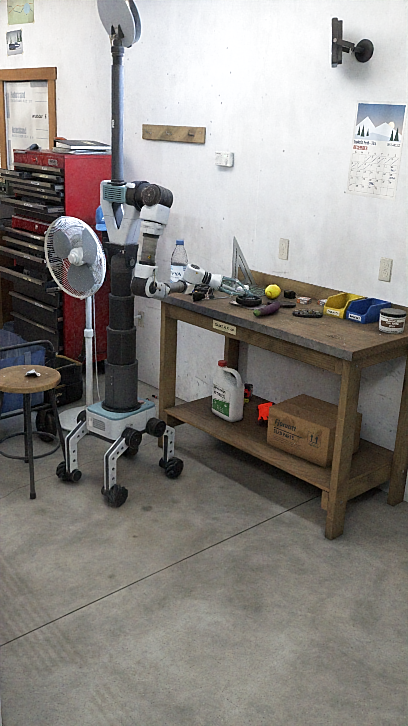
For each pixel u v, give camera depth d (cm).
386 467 347.6
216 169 416.6
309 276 379.9
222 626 265.2
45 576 289.7
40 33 525.1
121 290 336.0
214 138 413.2
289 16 358.9
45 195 469.8
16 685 233.7
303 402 362.3
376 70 328.6
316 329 320.6
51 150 497.2
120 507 343.5
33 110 553.5
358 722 224.9
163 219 315.1
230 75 395.2
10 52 560.4
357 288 358.5
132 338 344.2
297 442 347.0
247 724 222.4
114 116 311.9
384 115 329.6
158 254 470.6
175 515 338.5
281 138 376.9
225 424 382.4
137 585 286.5
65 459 368.0
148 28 437.6
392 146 329.4
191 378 468.8
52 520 330.0
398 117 324.5
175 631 261.6
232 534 324.9
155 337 489.5
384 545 321.3
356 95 338.8
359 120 339.8
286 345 321.5
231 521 335.5
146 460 392.0
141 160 465.8
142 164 465.8
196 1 404.0
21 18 540.0
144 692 233.1
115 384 347.6
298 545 318.5
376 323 334.7
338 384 378.8
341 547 318.4
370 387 363.8
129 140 471.2
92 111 495.4
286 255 388.2
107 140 488.8
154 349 492.8
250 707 228.9
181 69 422.9
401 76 320.0
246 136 394.7
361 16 329.2
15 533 318.5
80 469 378.8
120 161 318.2
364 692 237.0
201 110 416.8
